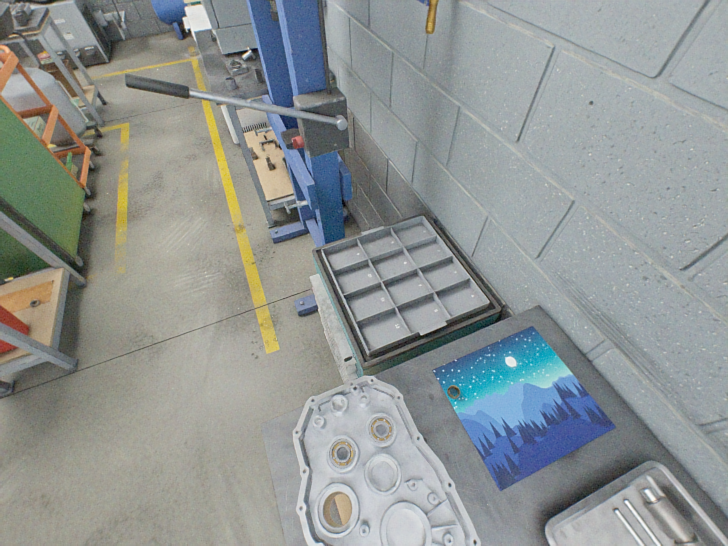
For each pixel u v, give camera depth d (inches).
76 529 50.43
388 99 47.03
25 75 85.30
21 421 60.24
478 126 31.43
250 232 87.24
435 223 46.48
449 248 41.36
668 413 23.07
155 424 59.18
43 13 104.58
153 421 59.50
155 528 50.19
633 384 24.93
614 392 26.10
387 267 40.18
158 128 120.58
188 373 64.66
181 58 158.91
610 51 19.01
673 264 19.61
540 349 28.38
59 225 74.91
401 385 26.96
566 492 22.31
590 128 21.53
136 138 116.97
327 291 40.04
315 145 38.44
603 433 24.34
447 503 17.47
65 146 105.56
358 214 83.64
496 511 21.81
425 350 35.90
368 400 20.11
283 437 24.91
